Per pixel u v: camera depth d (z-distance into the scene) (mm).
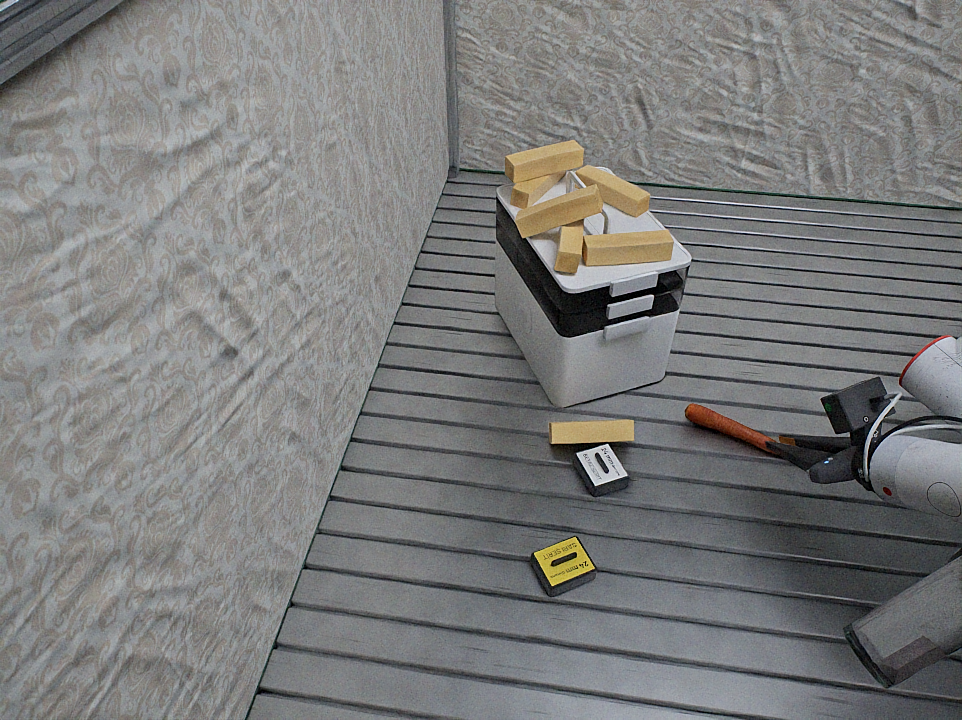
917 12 1320
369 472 1077
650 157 1588
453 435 1115
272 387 796
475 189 1618
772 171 1567
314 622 902
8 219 406
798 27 1368
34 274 430
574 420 1137
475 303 1339
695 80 1462
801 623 901
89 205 472
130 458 547
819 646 880
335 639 887
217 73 612
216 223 637
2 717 442
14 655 447
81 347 479
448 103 1554
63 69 436
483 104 1564
